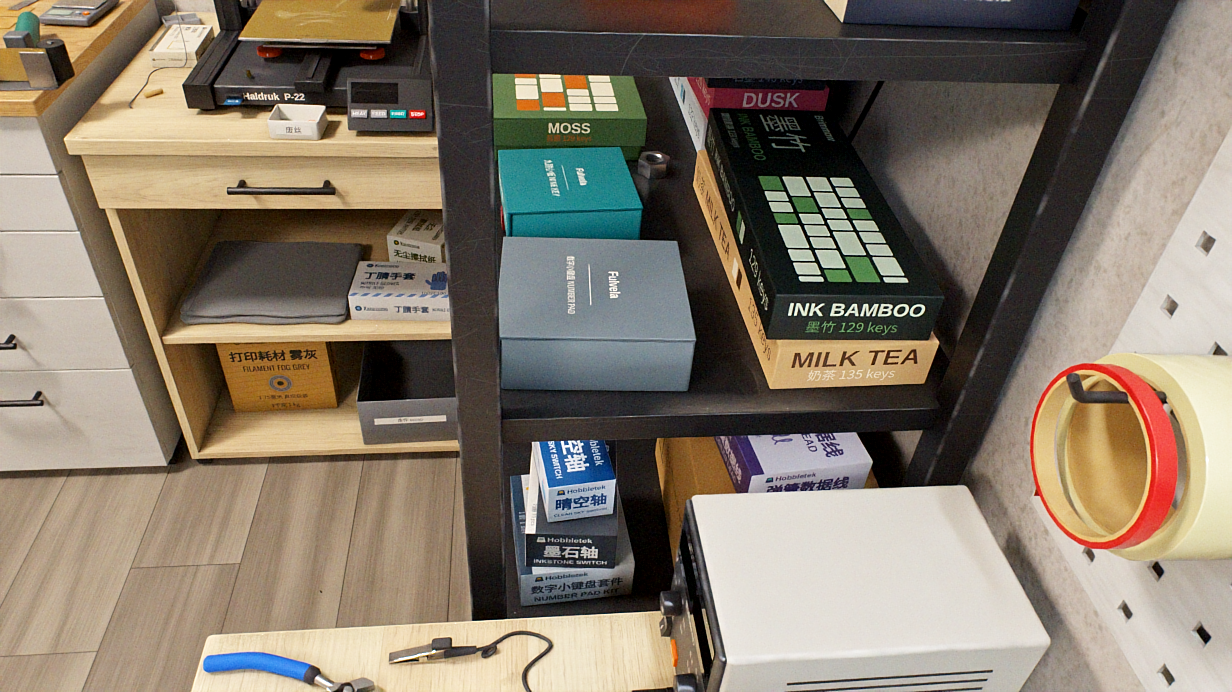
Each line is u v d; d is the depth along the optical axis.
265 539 1.634
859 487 0.762
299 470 1.771
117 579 1.548
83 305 1.468
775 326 0.636
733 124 0.834
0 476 1.713
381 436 1.764
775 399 0.656
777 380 0.659
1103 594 0.519
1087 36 0.487
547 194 0.773
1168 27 0.489
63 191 1.337
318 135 1.315
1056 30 0.500
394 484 1.758
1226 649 0.430
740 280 0.737
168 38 1.524
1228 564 0.428
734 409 0.644
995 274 0.583
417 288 1.622
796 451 0.747
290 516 1.680
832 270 0.646
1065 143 0.508
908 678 0.529
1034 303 0.580
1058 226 0.542
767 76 0.479
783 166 0.772
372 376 1.931
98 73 1.453
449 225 0.498
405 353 1.967
